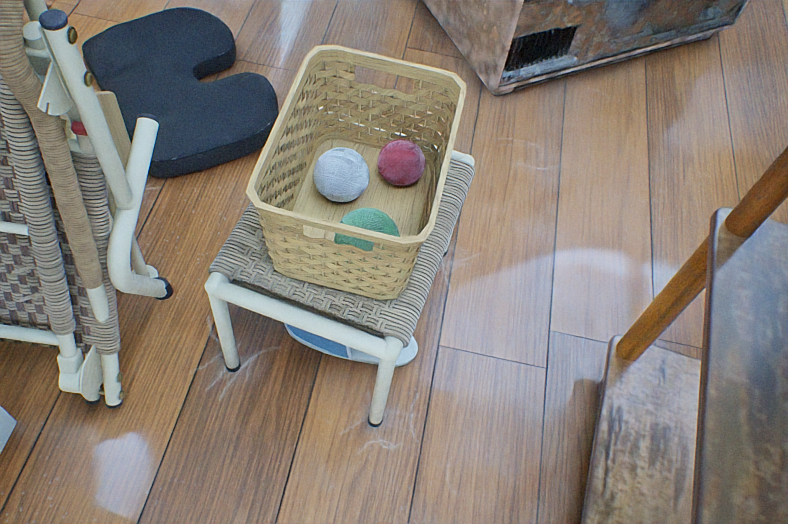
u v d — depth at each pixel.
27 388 1.115
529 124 1.562
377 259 0.838
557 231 1.397
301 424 1.124
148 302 1.222
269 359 1.183
